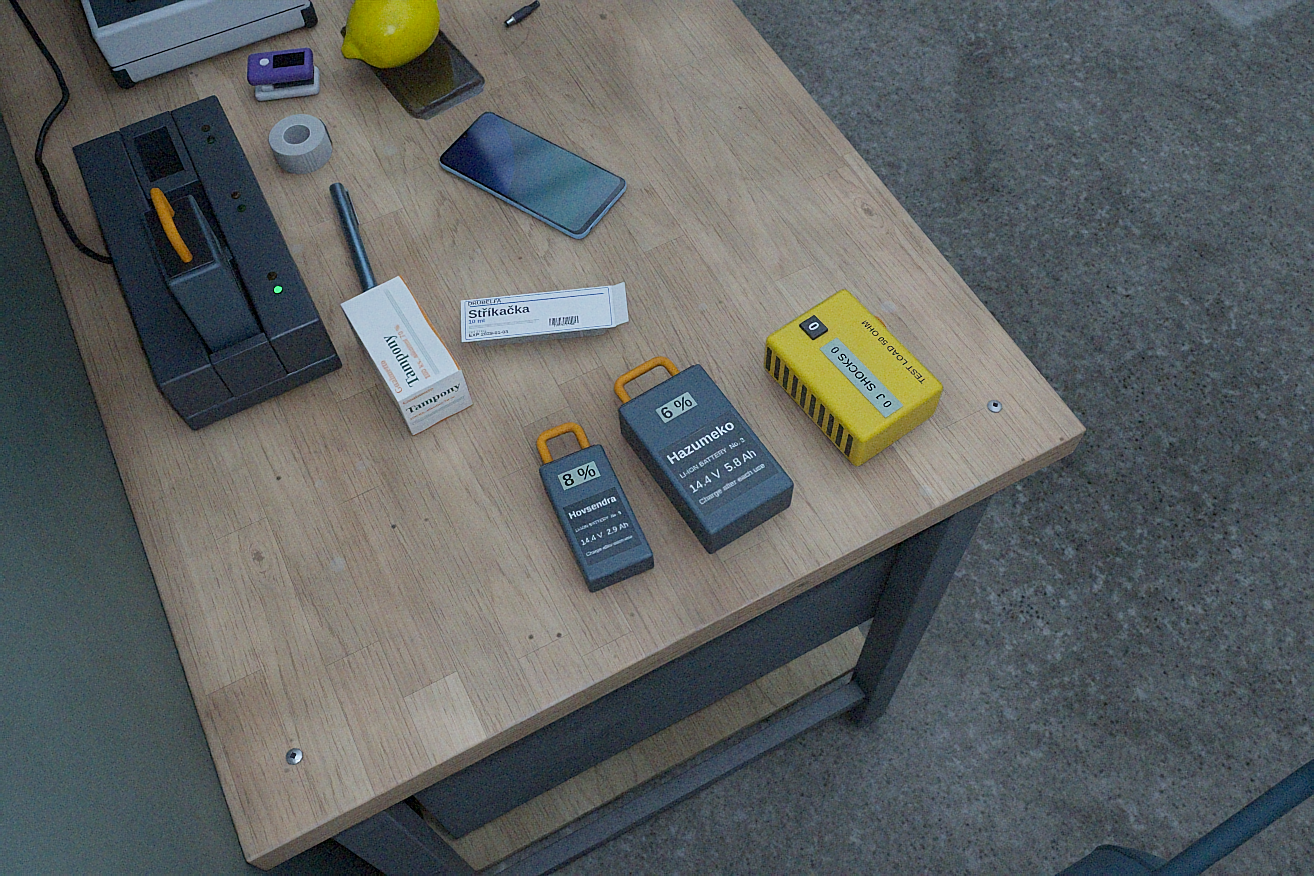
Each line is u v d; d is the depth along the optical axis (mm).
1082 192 2167
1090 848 1594
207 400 914
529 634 848
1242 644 1730
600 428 932
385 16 1074
